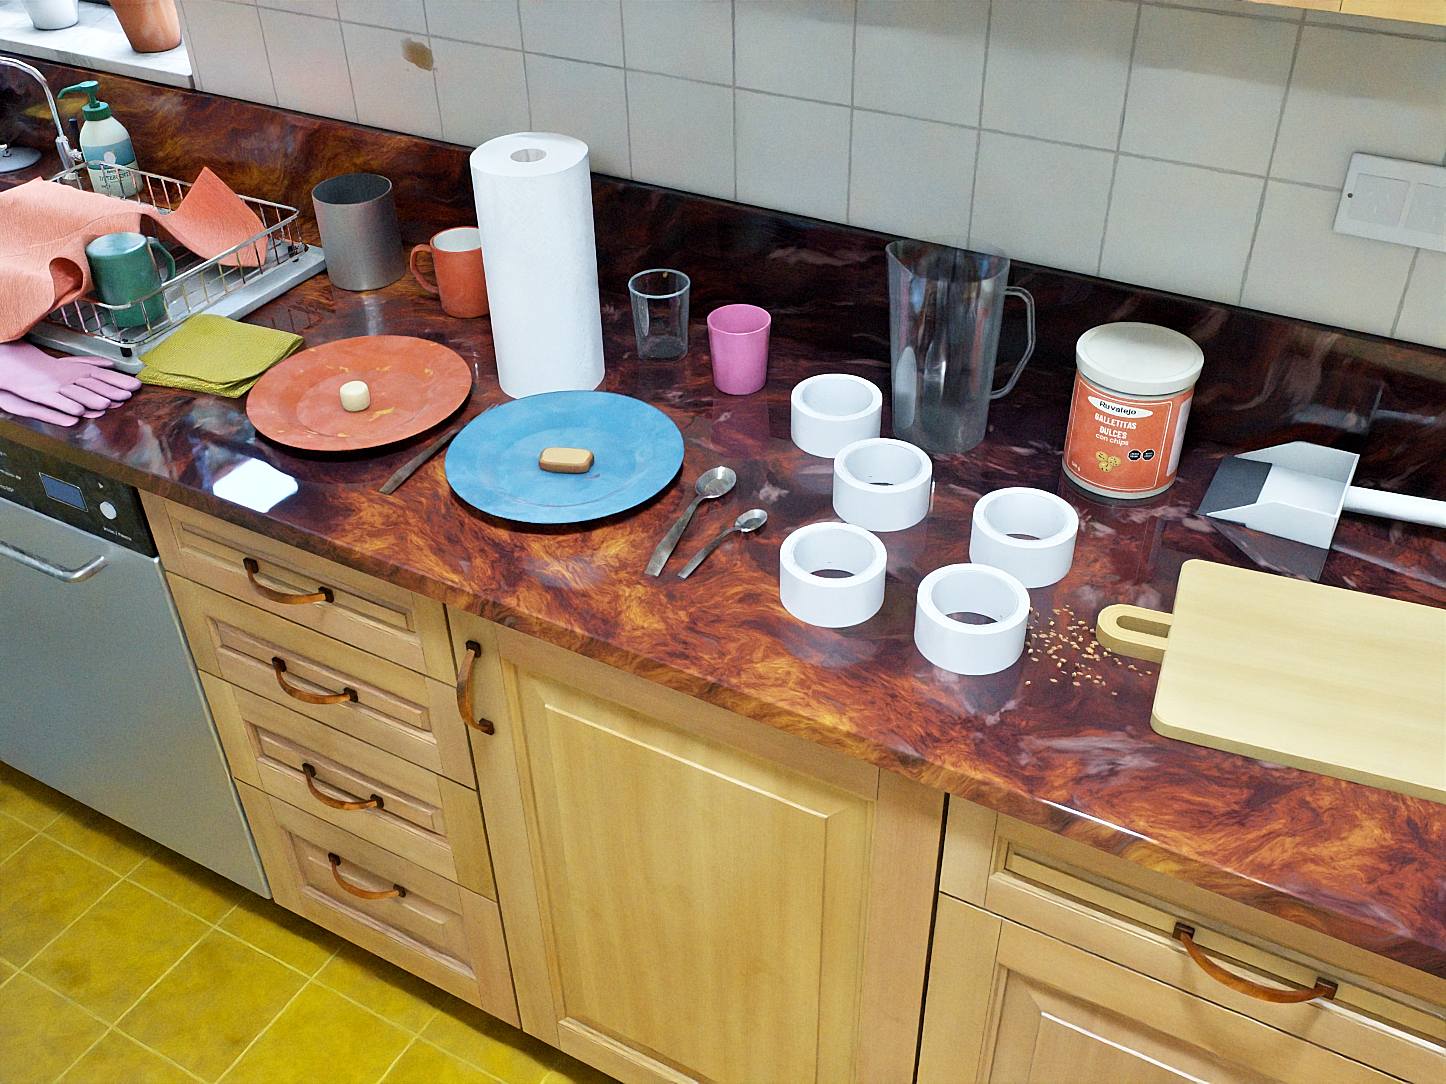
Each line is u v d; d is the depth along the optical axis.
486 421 1.570
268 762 1.827
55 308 1.692
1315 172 1.346
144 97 2.115
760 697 1.233
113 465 1.569
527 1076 1.935
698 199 1.711
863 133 1.563
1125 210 1.461
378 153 1.935
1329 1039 1.137
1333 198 1.351
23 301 1.718
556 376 1.616
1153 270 1.481
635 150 1.731
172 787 2.005
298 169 2.032
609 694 1.370
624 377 1.682
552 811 1.550
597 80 1.703
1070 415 1.470
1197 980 1.176
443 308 1.816
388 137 1.910
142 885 2.217
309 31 1.892
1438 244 1.319
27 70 2.110
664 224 1.756
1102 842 1.118
